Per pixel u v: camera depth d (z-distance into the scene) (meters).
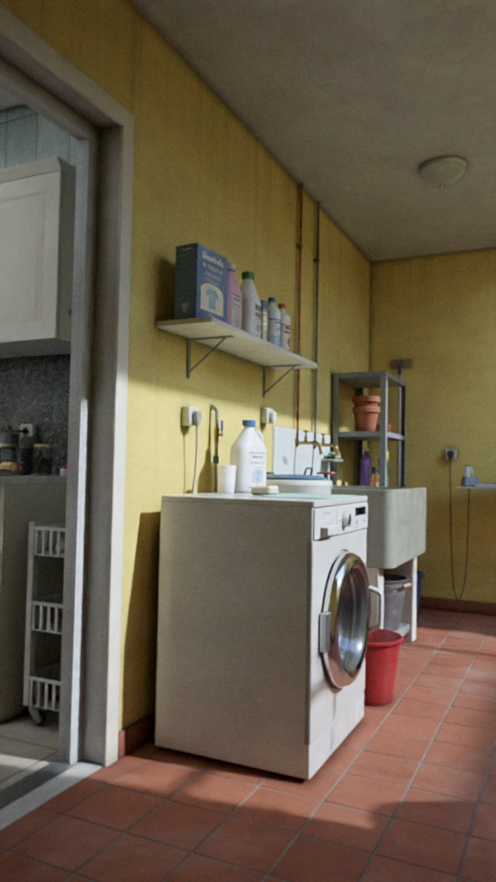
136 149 2.309
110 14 2.179
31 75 1.969
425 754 2.279
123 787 1.999
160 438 2.442
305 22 2.365
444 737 2.424
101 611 2.180
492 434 4.610
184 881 1.548
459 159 3.347
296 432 3.618
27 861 1.614
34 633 2.479
